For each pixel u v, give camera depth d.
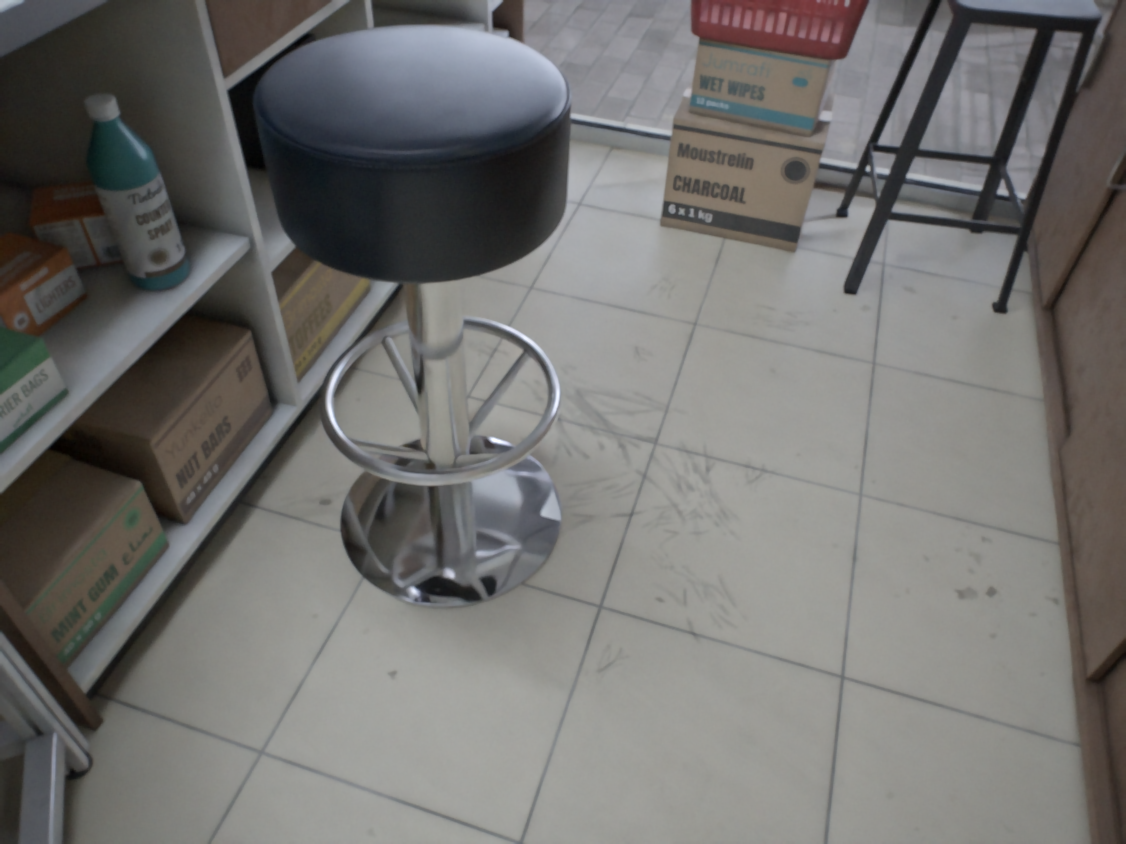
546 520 1.582
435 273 0.996
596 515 1.605
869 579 1.523
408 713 1.324
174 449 1.355
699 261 2.184
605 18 3.279
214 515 1.454
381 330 1.464
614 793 1.249
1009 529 1.611
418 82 1.001
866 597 1.497
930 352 1.962
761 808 1.241
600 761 1.281
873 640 1.438
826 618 1.465
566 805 1.235
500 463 1.265
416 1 2.102
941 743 1.317
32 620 1.158
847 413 1.815
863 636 1.443
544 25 3.215
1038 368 1.934
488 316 2.005
